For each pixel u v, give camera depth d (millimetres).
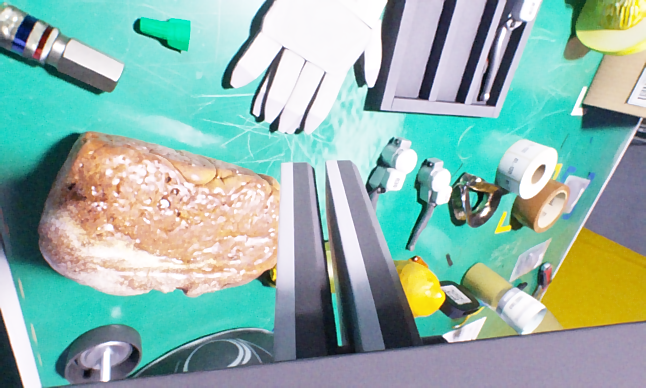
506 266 759
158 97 256
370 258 59
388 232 478
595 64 567
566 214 808
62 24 211
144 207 214
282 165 89
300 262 58
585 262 1446
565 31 483
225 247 253
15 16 184
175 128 272
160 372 342
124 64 222
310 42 279
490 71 411
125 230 210
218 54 264
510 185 543
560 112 578
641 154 2285
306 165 89
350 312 56
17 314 272
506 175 541
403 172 388
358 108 356
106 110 242
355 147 377
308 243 62
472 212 552
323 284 54
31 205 244
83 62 205
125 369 332
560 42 488
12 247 250
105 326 313
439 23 351
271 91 283
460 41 377
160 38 240
